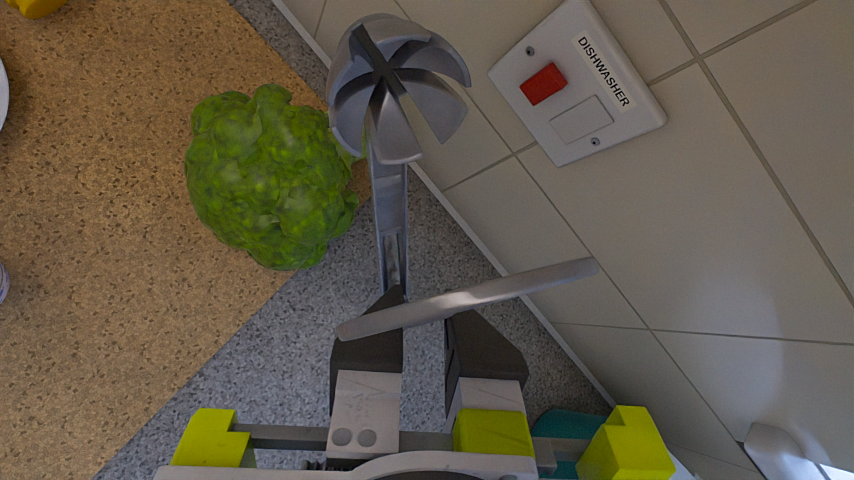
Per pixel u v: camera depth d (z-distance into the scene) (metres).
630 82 0.226
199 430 0.141
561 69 0.248
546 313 0.486
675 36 0.204
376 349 0.156
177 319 0.344
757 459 0.352
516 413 0.140
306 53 0.424
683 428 0.454
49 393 0.305
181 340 0.343
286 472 0.127
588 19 0.218
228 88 0.384
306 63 0.422
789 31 0.175
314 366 0.387
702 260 0.285
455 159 0.399
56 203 0.321
